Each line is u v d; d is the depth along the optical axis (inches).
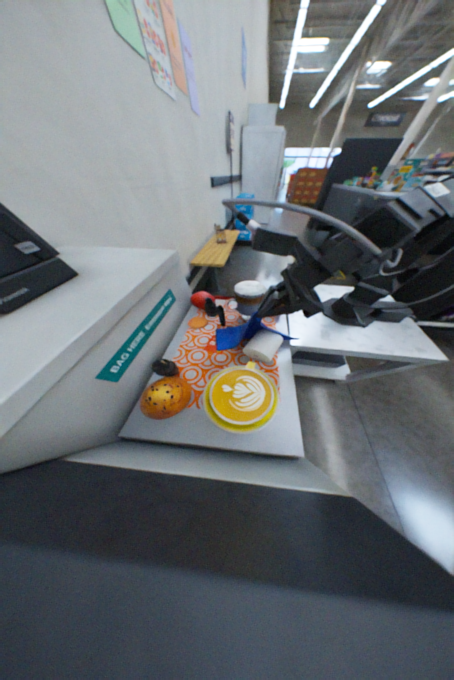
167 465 7.67
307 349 19.51
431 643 2.55
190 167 41.88
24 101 12.85
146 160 26.47
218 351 14.90
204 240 59.65
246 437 10.23
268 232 5.92
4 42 11.59
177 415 11.12
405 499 23.25
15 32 12.01
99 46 17.64
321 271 7.47
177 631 2.60
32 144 13.56
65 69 15.07
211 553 3.42
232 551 3.51
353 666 2.43
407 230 5.38
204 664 2.43
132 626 2.63
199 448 10.95
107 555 3.17
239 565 3.22
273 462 9.58
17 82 12.39
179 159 36.24
